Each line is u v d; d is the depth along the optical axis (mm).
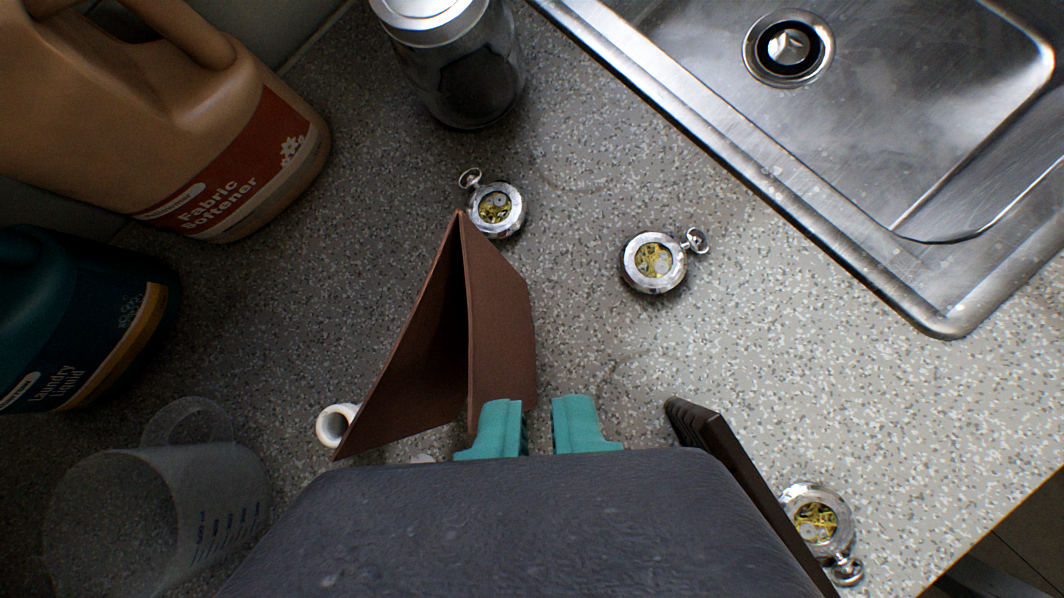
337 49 483
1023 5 529
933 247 372
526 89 445
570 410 138
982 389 357
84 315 391
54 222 452
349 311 447
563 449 117
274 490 438
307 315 453
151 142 330
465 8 314
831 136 559
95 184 334
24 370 378
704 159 411
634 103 427
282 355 452
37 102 276
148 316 443
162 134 331
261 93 372
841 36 571
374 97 470
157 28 315
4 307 354
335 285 452
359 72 476
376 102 469
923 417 361
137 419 469
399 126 462
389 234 450
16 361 368
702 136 409
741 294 393
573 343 410
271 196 440
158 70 352
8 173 304
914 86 551
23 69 266
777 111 573
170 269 475
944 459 356
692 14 604
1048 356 353
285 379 449
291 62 487
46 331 372
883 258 377
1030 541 1093
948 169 535
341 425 393
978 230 371
